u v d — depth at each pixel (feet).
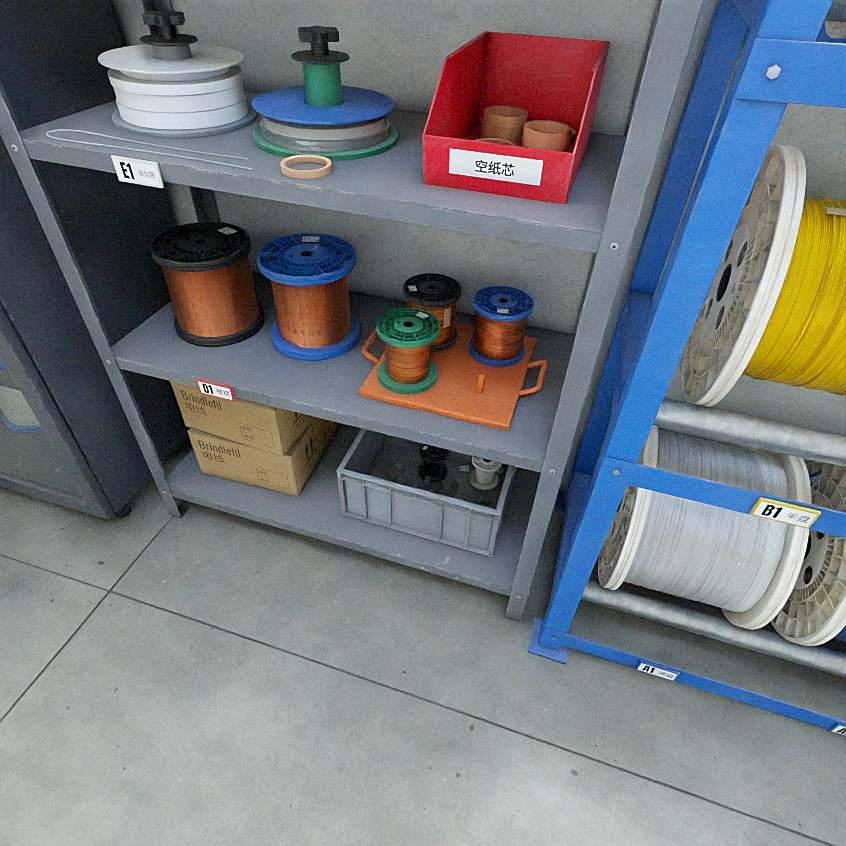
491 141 3.178
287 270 3.639
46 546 4.933
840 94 1.743
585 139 2.960
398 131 3.366
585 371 2.849
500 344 3.857
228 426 4.535
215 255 3.758
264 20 3.655
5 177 3.375
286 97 3.165
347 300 4.013
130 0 3.839
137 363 3.946
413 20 3.398
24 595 4.588
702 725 4.006
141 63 3.059
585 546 3.454
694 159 3.258
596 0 3.079
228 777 3.682
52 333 3.908
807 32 1.688
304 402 3.682
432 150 2.608
